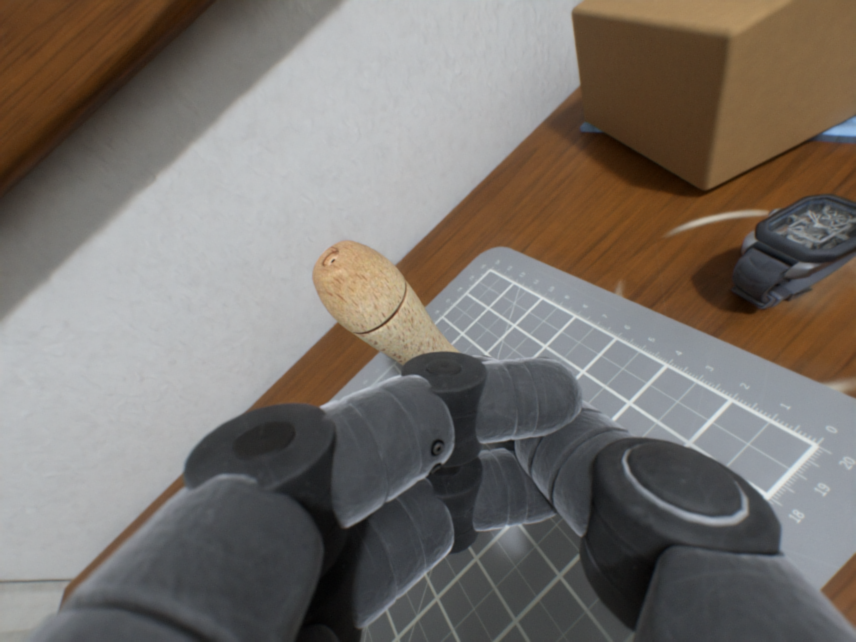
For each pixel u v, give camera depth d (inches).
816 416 4.63
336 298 4.32
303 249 10.93
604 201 8.87
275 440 2.08
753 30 5.11
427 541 2.92
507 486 3.38
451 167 12.27
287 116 8.93
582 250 8.36
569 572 5.06
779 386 5.00
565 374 3.08
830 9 5.08
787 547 4.14
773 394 4.98
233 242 9.75
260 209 9.69
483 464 3.51
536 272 8.55
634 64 7.40
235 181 9.04
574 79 13.17
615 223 8.30
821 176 6.44
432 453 2.55
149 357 10.12
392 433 2.38
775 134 6.50
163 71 7.36
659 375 5.88
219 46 7.62
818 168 6.55
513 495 3.34
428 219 12.87
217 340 10.94
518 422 2.96
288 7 7.89
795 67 5.63
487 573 5.58
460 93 11.07
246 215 9.58
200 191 8.75
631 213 8.22
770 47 5.33
